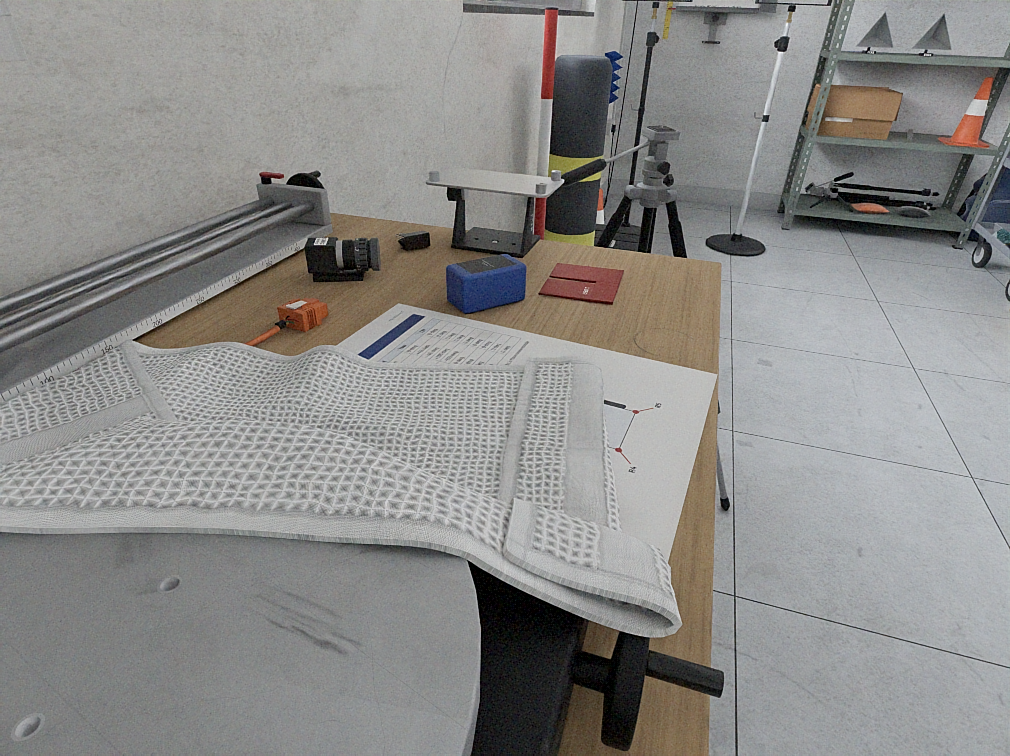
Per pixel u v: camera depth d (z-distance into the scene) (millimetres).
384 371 452
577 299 584
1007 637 1141
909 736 977
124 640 175
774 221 3488
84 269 503
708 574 299
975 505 1455
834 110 3036
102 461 236
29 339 416
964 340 2223
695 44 3390
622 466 369
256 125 781
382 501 221
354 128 999
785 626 1149
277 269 633
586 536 239
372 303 566
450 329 522
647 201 1265
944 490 1499
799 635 1133
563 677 199
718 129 3568
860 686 1049
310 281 607
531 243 704
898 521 1401
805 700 1025
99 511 215
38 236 544
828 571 1268
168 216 676
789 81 3340
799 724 989
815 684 1050
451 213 1473
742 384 1912
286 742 152
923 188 3294
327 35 886
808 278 2722
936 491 1495
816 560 1293
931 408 1820
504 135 1750
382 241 718
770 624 1152
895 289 2636
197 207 713
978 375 2001
